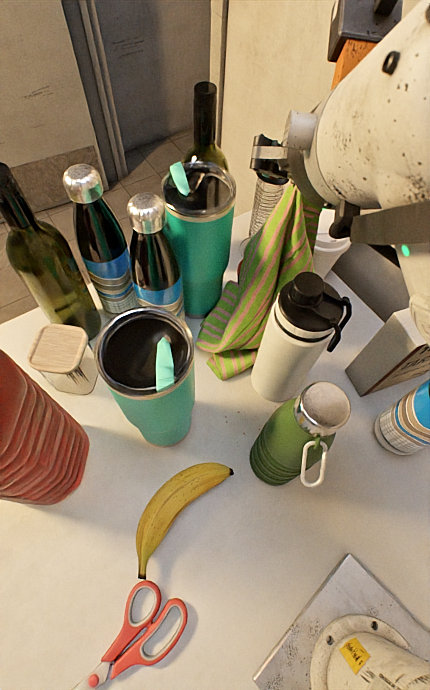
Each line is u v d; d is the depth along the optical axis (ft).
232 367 1.861
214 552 1.521
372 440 1.757
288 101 2.006
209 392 1.860
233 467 1.686
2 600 1.429
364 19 0.792
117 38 5.162
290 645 1.350
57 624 1.397
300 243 1.450
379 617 1.395
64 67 4.407
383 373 1.616
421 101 0.366
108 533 1.548
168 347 1.101
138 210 1.248
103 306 1.938
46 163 5.212
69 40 4.223
